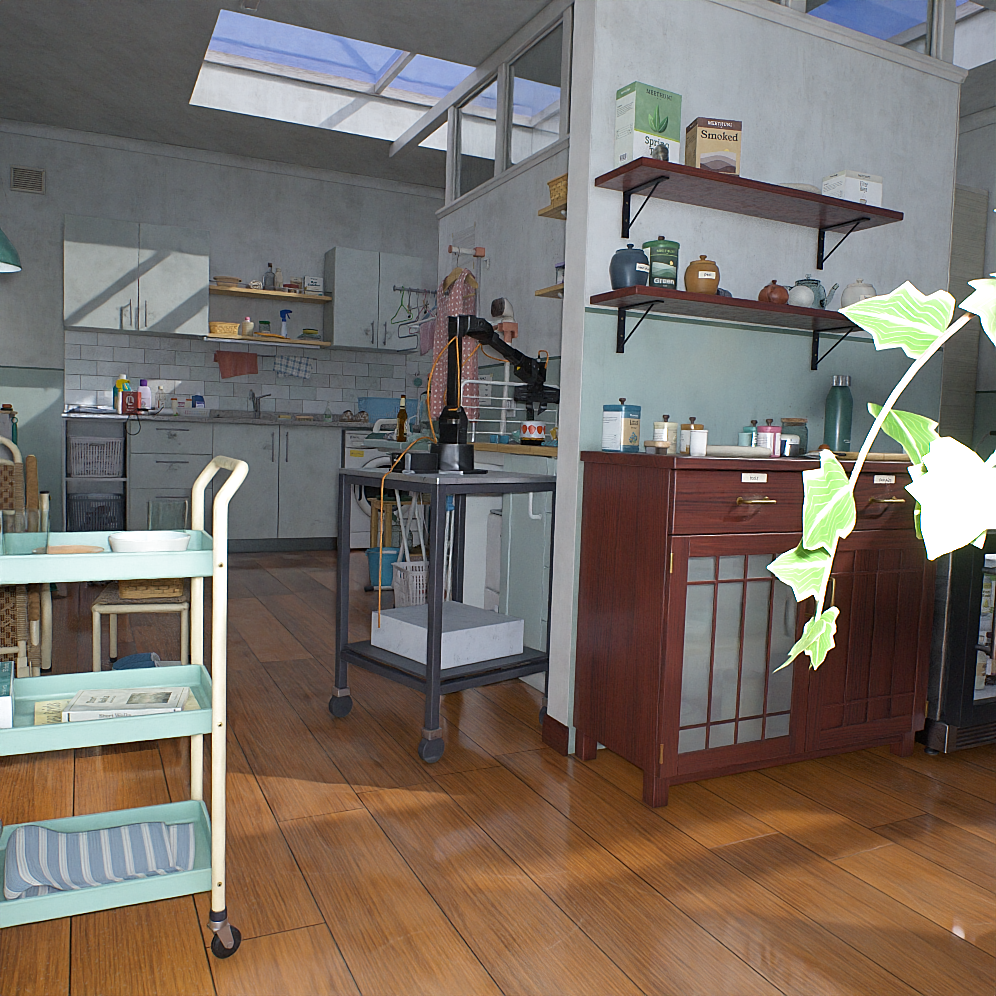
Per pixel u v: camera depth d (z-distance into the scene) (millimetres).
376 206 6464
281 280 6147
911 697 2306
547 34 3805
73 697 1470
